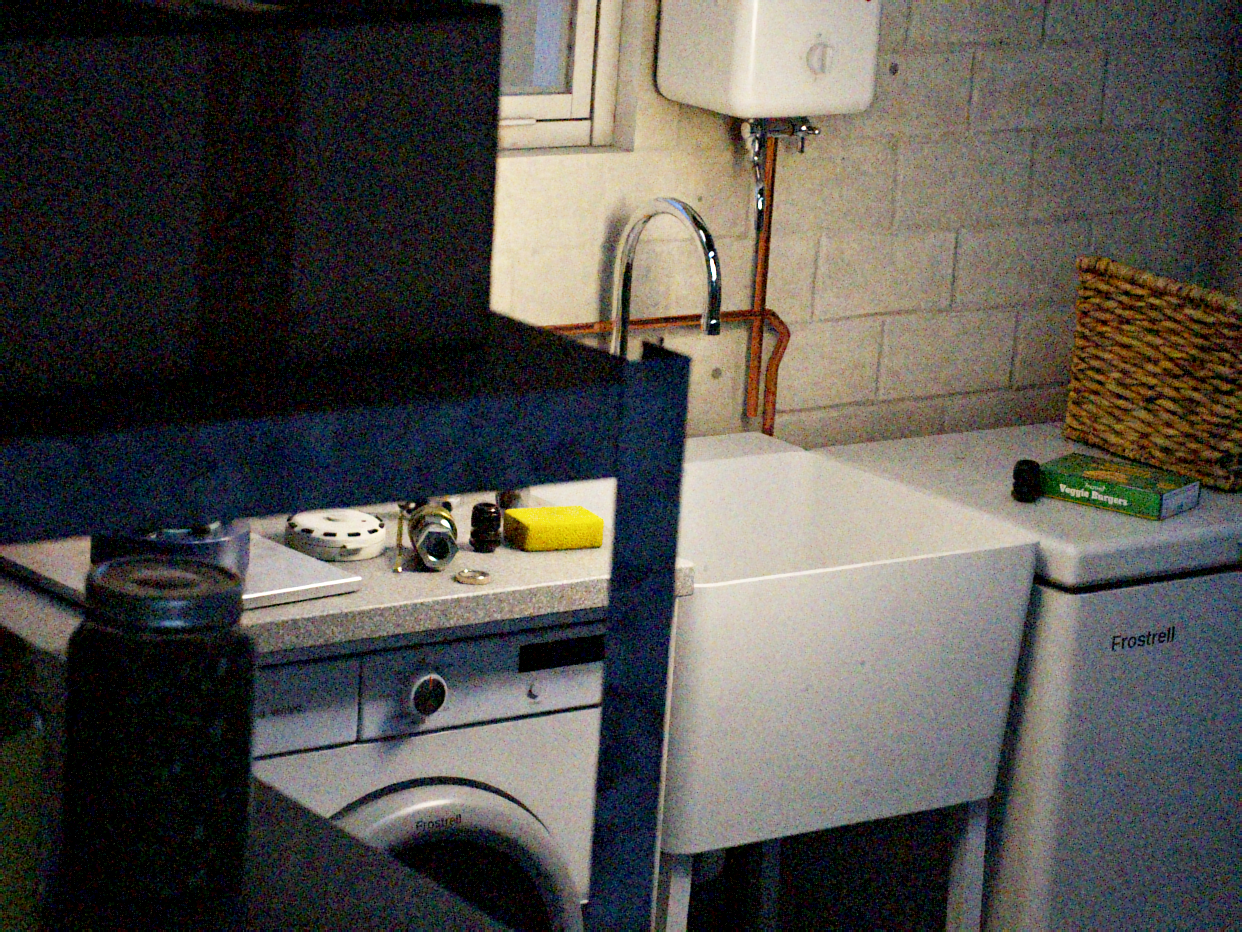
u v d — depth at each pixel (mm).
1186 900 4745
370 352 1552
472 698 4011
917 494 4645
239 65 1472
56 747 1918
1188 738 4673
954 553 4363
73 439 1389
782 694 4265
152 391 1467
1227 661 4682
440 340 1577
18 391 1436
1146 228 5270
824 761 4338
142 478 1411
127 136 1444
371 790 3965
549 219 4640
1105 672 4553
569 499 4609
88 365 1456
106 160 1440
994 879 4640
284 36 1484
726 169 4790
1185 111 5261
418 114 1540
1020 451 4943
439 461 1492
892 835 4801
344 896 1735
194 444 1421
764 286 4818
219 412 1440
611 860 1596
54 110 1418
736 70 4527
